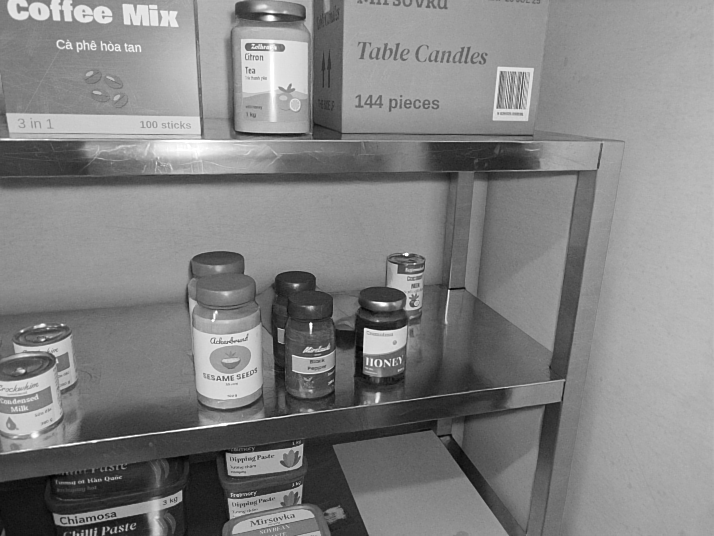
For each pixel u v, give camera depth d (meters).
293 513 0.967
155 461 0.948
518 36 0.770
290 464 1.057
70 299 1.077
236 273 0.780
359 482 1.191
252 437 0.740
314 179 1.141
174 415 0.739
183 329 1.001
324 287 1.217
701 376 0.744
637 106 0.823
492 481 1.311
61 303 1.074
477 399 0.827
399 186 1.196
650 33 0.792
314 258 1.191
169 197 1.072
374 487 1.177
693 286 0.748
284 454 1.045
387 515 1.100
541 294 1.081
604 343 0.919
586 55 0.921
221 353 0.726
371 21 0.717
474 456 1.392
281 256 1.169
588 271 0.814
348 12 0.707
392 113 0.759
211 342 0.723
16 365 0.700
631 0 0.822
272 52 0.654
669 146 0.772
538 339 1.099
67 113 0.626
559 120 0.998
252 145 0.631
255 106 0.673
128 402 0.766
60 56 0.608
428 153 0.692
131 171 0.603
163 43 0.627
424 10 0.729
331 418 0.766
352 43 0.720
